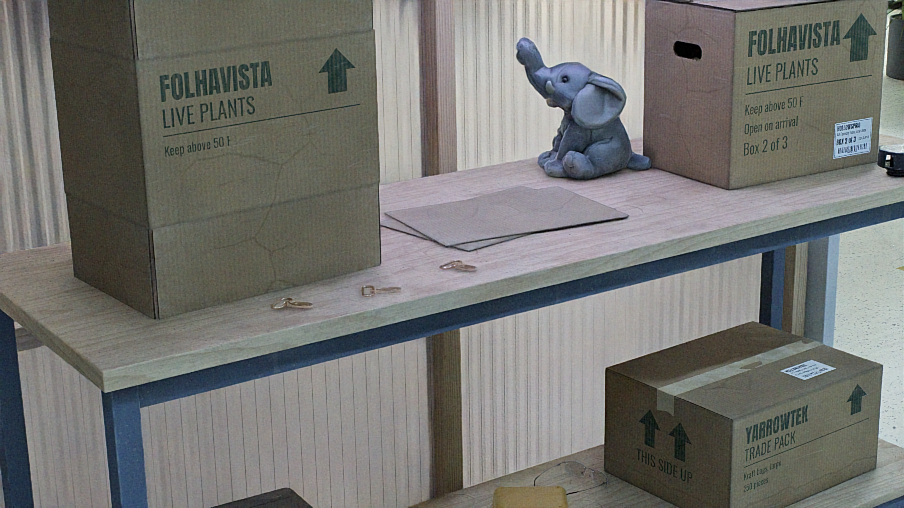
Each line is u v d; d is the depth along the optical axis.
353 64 2.258
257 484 3.586
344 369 4.304
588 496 3.089
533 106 7.945
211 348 2.038
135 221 2.132
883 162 2.847
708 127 2.799
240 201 2.186
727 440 2.879
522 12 11.471
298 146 2.230
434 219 2.600
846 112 2.892
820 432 3.037
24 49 5.906
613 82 2.835
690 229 2.539
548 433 3.841
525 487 2.949
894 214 2.862
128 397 2.017
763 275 3.512
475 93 8.331
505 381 4.190
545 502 2.885
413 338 2.277
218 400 4.098
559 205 2.679
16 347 2.473
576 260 2.381
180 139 2.103
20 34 5.727
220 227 2.175
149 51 2.043
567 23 10.861
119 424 2.019
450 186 2.855
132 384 1.983
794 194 2.747
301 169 2.242
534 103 8.023
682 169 2.886
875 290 4.893
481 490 3.125
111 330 2.105
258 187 2.201
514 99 8.141
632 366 3.135
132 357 2.000
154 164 2.086
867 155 2.951
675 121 2.880
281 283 2.263
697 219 2.598
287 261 2.261
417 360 4.361
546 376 4.220
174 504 3.493
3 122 7.809
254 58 2.149
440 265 2.351
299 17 2.181
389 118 7.717
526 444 3.778
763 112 2.780
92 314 2.174
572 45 9.886
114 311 2.185
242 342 2.064
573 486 3.135
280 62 2.177
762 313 3.538
